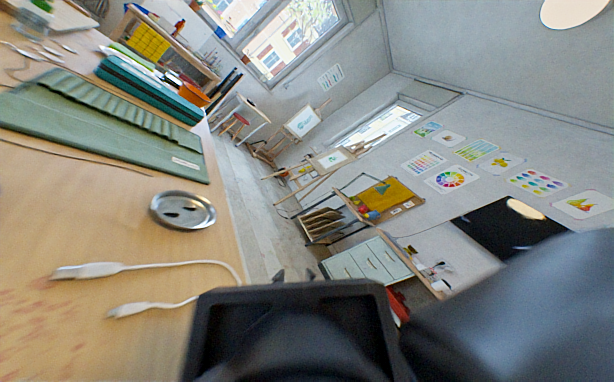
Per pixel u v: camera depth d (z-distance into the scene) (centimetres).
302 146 347.1
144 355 14.1
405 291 175.5
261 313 9.4
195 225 26.3
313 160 227.4
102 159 23.9
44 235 15.0
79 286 14.3
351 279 10.9
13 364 10.3
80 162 21.5
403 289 177.0
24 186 16.3
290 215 227.4
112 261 16.9
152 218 22.8
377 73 303.1
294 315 7.9
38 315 12.1
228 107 266.4
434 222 188.5
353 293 9.5
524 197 161.8
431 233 185.9
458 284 160.5
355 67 281.2
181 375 7.5
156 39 146.1
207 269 23.0
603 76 131.9
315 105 314.4
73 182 19.4
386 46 268.5
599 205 138.7
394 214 205.9
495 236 153.8
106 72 36.3
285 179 331.2
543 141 170.8
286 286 9.6
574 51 133.1
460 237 172.9
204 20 192.6
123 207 21.2
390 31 247.3
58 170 19.2
